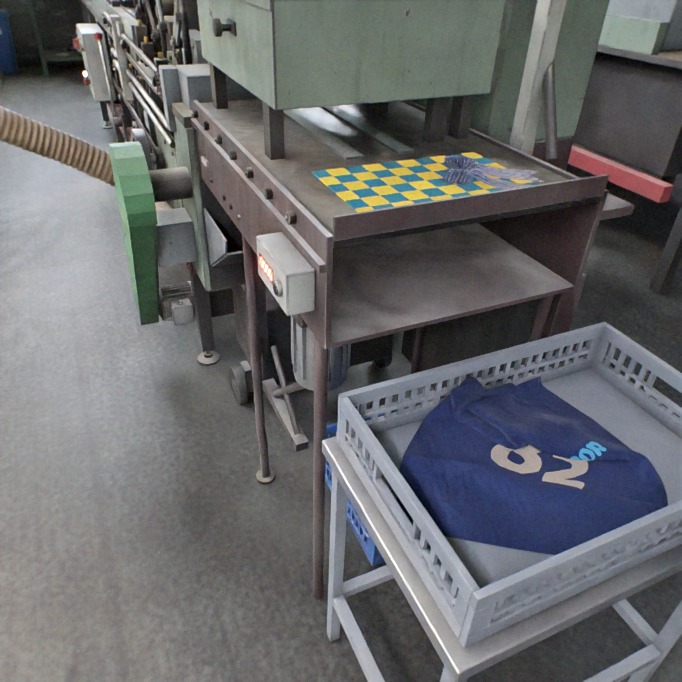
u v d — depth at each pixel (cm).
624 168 289.8
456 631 74.5
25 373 220.7
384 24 106.7
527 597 73.6
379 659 137.4
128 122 321.7
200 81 155.4
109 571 154.1
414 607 80.7
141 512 169.8
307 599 149.2
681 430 105.6
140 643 138.9
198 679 132.6
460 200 92.9
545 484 93.7
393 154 122.4
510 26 124.1
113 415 203.2
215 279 184.1
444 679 80.3
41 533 163.1
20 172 397.9
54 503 171.6
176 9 175.7
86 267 290.5
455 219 94.6
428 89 117.4
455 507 91.2
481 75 120.7
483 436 104.4
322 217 94.1
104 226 330.8
